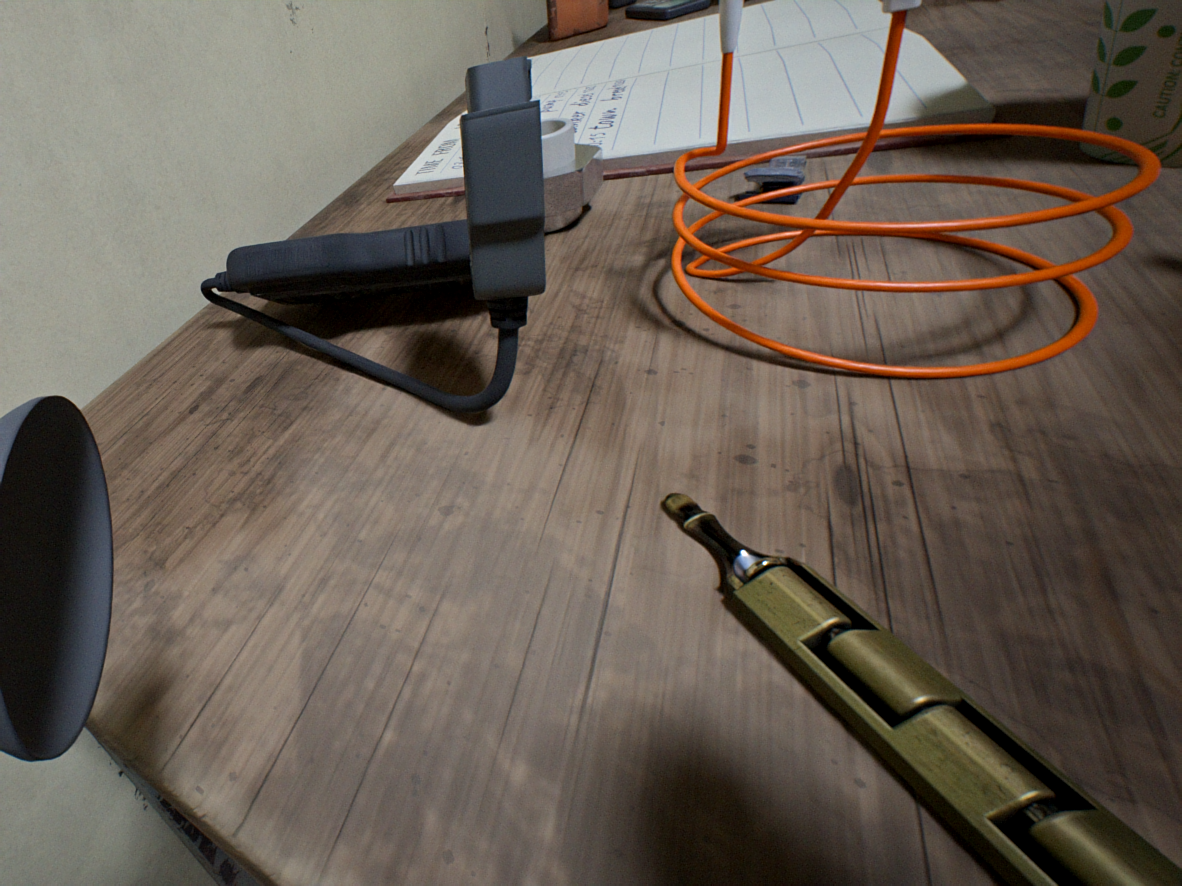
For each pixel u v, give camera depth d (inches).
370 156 22.27
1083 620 4.33
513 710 4.98
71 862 13.60
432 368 9.52
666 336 8.42
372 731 5.19
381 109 22.69
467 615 5.82
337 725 5.32
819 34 16.48
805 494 5.80
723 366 7.59
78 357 12.84
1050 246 7.60
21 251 11.65
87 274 12.88
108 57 12.93
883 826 3.77
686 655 4.93
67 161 12.31
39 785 12.79
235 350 12.20
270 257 10.20
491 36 31.63
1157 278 6.68
